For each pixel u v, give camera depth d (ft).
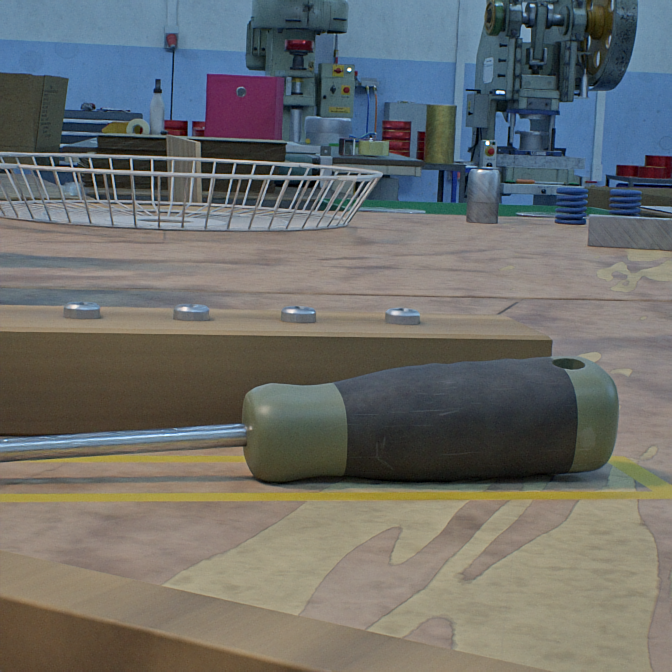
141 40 34.555
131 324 1.492
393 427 1.308
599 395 1.346
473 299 2.738
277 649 0.767
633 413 1.713
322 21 28.680
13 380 1.446
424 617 0.981
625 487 1.359
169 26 34.479
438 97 36.005
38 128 18.388
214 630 0.791
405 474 1.327
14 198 13.052
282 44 30.126
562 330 2.378
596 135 36.780
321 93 30.256
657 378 1.961
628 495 1.326
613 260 3.663
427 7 35.652
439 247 3.817
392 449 1.313
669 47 36.878
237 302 2.548
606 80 30.707
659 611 1.014
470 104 31.980
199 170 8.681
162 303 2.492
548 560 1.122
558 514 1.255
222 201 14.579
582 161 30.924
